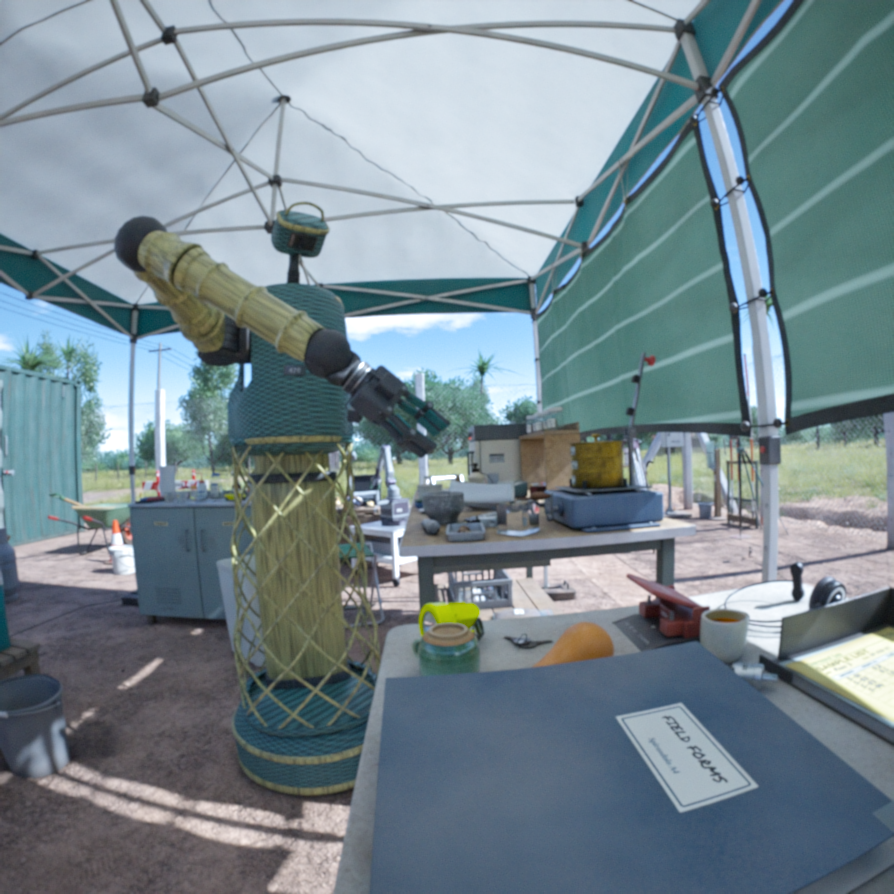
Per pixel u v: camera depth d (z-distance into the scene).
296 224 1.303
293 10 1.240
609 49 1.186
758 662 0.469
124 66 1.336
